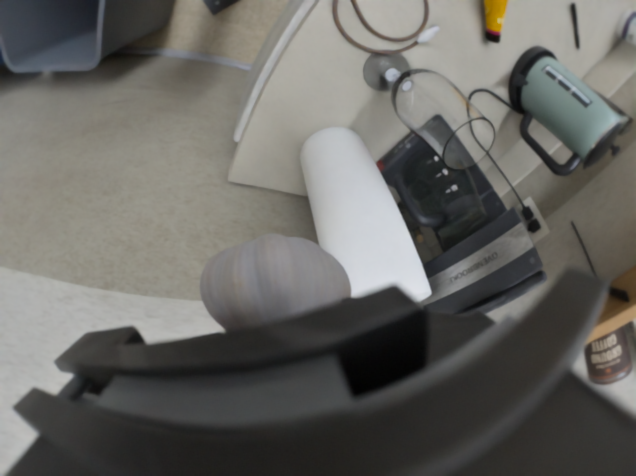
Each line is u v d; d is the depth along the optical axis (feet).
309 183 1.024
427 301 0.932
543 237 1.110
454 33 0.550
